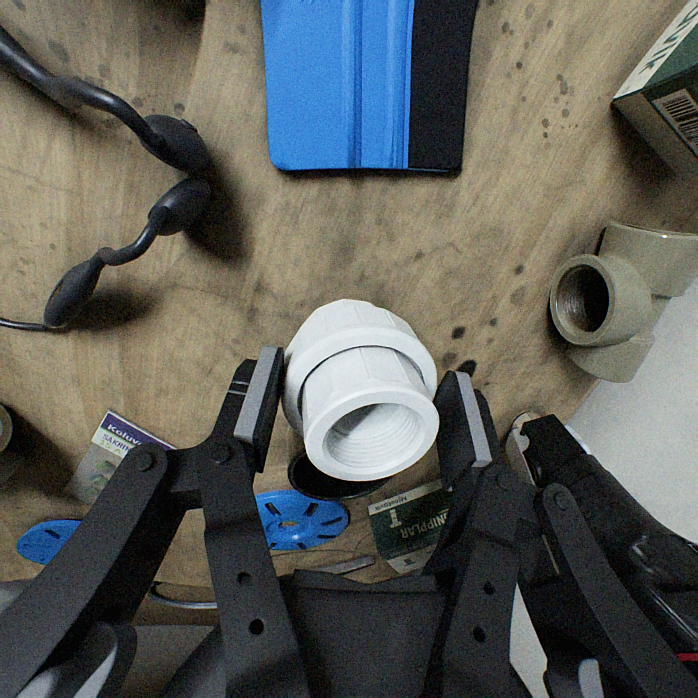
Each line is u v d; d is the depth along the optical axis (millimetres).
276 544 230
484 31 87
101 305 120
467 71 92
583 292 145
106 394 143
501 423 200
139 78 81
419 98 94
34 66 62
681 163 116
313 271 128
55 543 199
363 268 131
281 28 77
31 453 157
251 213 112
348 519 234
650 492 160
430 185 116
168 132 72
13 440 150
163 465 68
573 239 136
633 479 170
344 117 95
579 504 128
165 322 129
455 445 95
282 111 91
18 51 62
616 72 99
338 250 125
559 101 102
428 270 135
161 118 73
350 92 90
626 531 109
